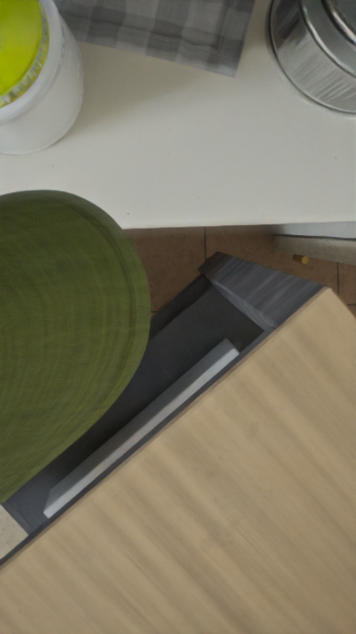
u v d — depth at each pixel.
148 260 1.366
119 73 0.460
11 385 0.228
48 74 0.328
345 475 0.557
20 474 0.291
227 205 0.465
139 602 0.559
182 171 0.464
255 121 0.463
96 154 0.462
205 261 1.351
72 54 0.366
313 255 1.038
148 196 0.464
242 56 0.461
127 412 1.228
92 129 0.461
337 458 0.556
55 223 0.273
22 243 0.254
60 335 0.246
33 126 0.367
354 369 0.553
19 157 0.461
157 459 0.554
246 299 0.753
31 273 0.244
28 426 0.252
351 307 1.376
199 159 0.463
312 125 0.464
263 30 0.460
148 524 0.556
